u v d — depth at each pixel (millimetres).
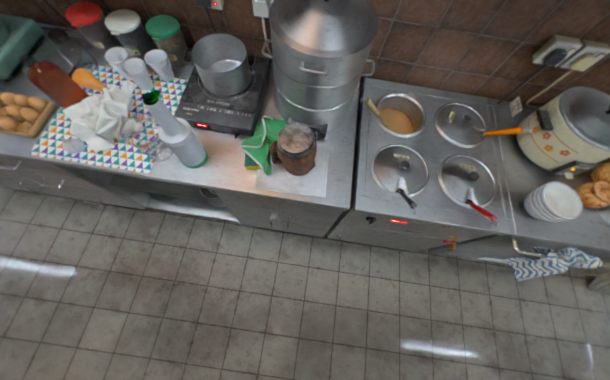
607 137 795
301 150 717
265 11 820
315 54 615
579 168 878
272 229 1530
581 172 980
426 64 986
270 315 1454
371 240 1410
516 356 1469
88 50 1027
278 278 1533
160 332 1383
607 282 1560
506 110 1072
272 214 1164
